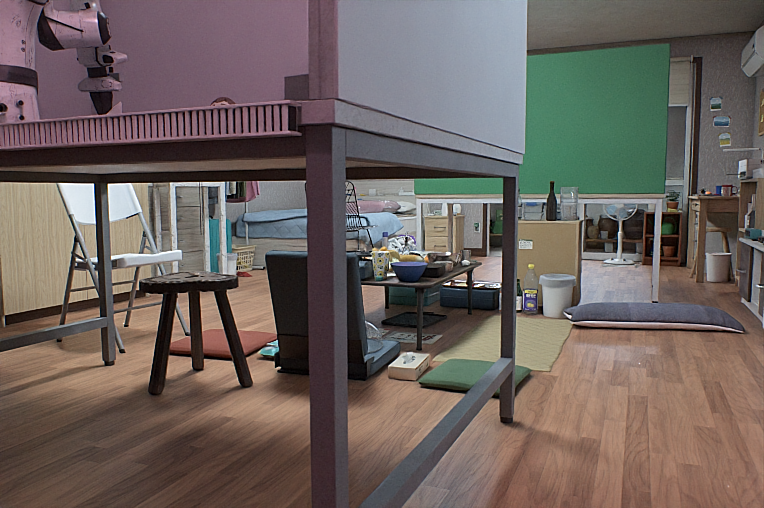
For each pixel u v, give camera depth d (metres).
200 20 2.467
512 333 2.030
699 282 5.302
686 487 1.602
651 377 2.571
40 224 3.780
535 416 2.129
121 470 1.718
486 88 1.534
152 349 3.077
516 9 1.820
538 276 4.040
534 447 1.867
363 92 0.897
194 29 2.482
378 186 8.021
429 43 1.144
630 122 4.219
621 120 4.240
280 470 1.719
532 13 5.701
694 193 6.652
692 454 1.805
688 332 3.400
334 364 0.882
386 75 0.970
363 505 1.074
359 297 2.462
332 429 0.892
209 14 2.447
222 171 2.429
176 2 2.505
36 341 2.436
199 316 2.635
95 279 3.048
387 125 0.996
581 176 4.378
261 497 1.564
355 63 0.870
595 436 1.948
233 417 2.131
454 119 1.302
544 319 3.762
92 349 3.078
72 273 3.138
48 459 1.788
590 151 4.338
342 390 0.907
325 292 0.875
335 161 0.861
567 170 4.412
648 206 6.616
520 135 1.936
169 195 4.534
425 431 1.999
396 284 3.003
